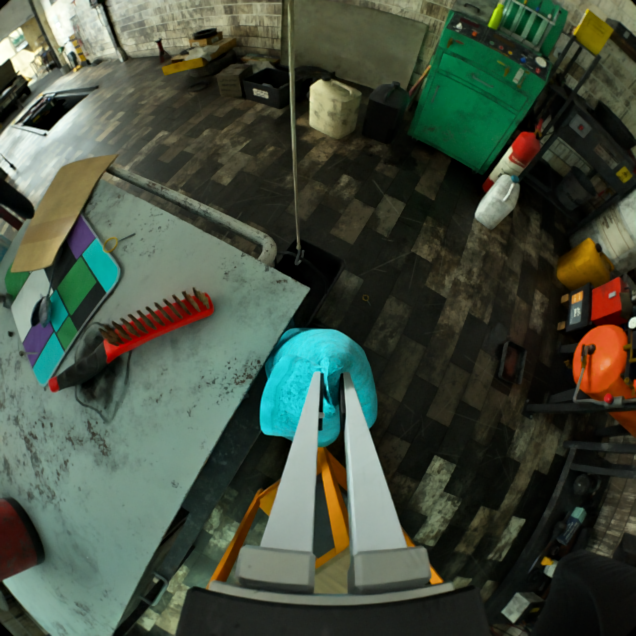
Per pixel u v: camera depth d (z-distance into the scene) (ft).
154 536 0.784
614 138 2.385
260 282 1.117
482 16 2.186
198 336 1.043
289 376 0.518
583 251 3.930
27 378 0.912
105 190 1.249
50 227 1.143
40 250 1.096
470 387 4.009
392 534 0.197
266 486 3.480
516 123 3.492
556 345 4.284
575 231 4.766
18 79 6.202
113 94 6.364
